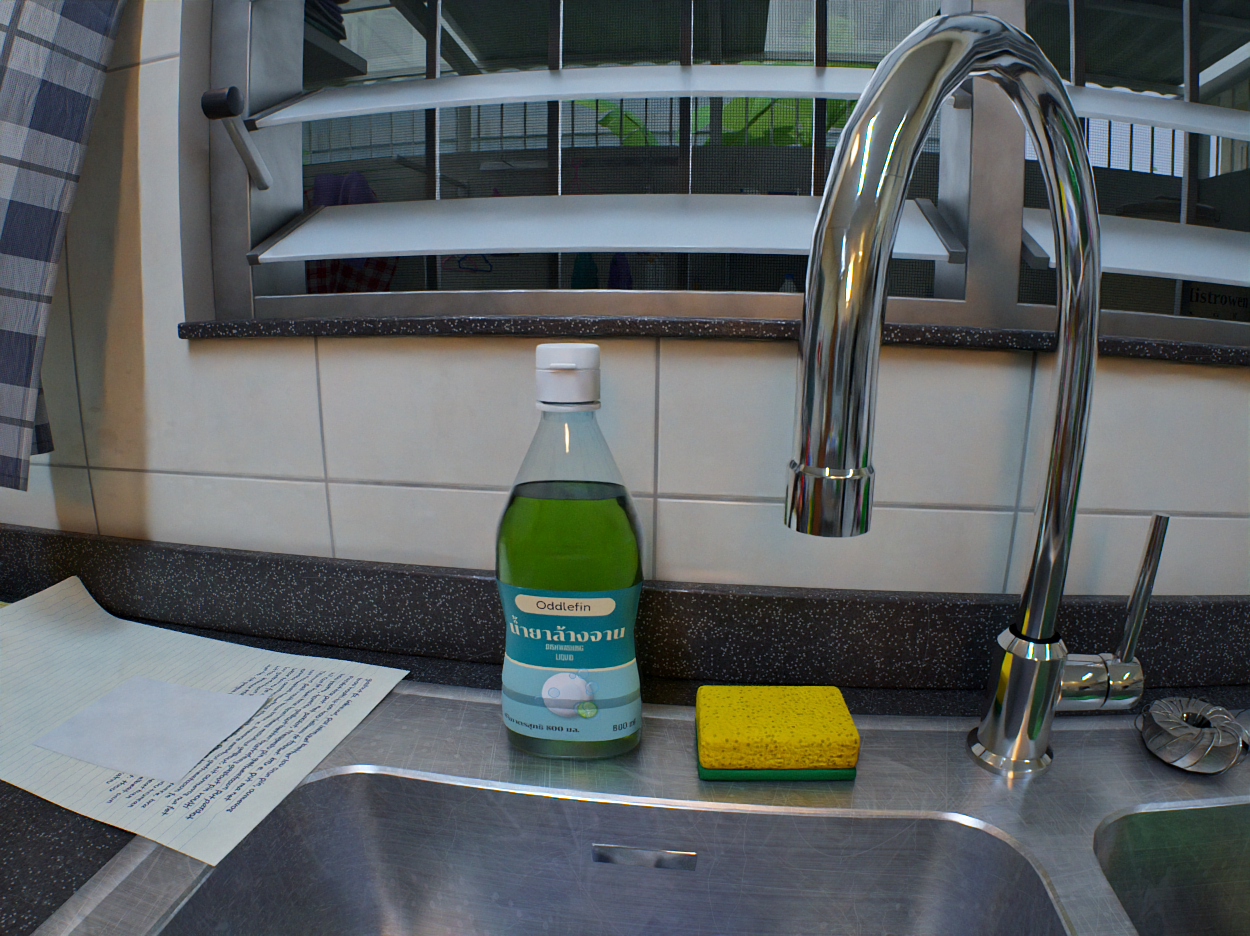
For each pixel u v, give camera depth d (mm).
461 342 483
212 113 453
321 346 496
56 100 404
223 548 538
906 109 182
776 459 474
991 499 462
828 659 482
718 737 377
